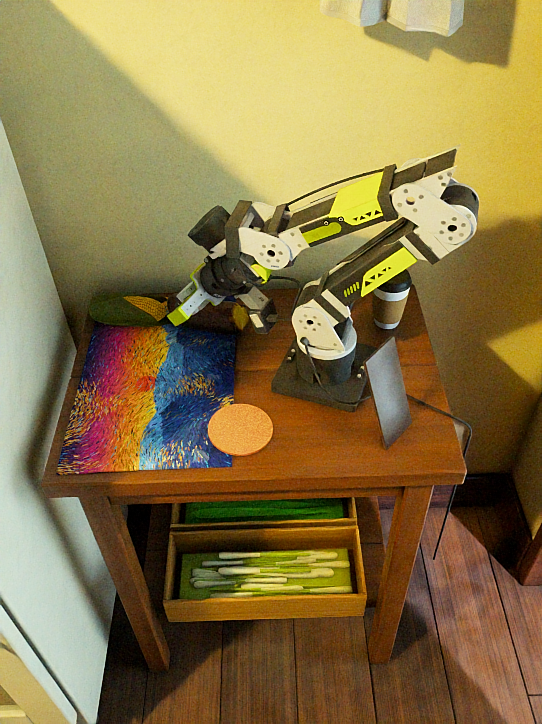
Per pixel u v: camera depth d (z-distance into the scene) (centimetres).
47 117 103.9
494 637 157.4
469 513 181.6
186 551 149.8
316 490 104.2
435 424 101.4
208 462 97.0
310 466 96.4
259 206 94.6
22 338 103.8
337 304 95.4
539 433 154.0
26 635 102.9
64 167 109.9
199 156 109.1
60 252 121.9
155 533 154.9
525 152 109.8
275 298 124.1
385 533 177.9
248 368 111.1
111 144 107.3
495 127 106.6
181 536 145.1
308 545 149.0
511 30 96.2
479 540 175.7
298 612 137.6
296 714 146.6
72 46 96.5
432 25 86.1
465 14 94.5
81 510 131.7
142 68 98.9
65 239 119.9
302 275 126.9
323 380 104.7
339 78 100.5
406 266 87.0
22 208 105.7
